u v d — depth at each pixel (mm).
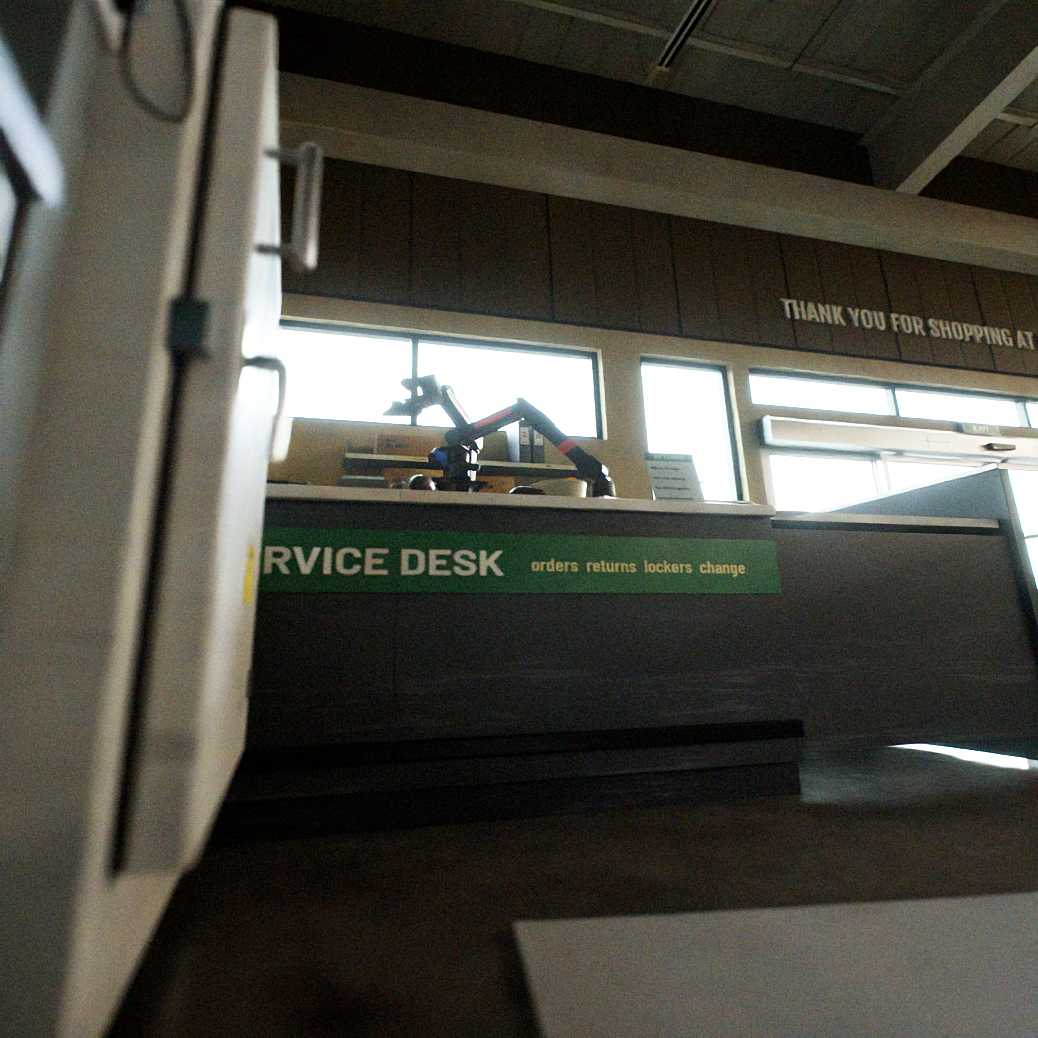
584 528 1859
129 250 663
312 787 1503
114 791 575
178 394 687
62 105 594
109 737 549
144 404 625
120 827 572
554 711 1694
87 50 647
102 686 553
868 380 5906
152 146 701
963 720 2038
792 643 1957
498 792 1633
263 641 1561
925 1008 747
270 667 1550
